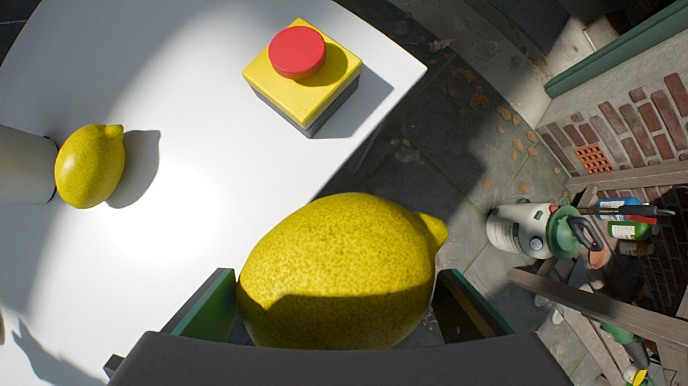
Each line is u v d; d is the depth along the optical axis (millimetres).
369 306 91
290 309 91
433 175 1010
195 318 77
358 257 95
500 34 1033
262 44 258
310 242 98
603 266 800
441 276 113
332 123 256
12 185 167
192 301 85
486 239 1010
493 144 1015
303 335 89
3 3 170
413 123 1014
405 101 1017
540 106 1026
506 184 1013
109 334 246
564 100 893
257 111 256
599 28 921
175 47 257
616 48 552
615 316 433
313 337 89
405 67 259
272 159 254
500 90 1024
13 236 245
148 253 250
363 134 256
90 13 257
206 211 252
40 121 251
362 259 95
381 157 1008
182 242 251
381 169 1008
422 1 1032
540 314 1000
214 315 92
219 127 255
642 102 464
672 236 581
